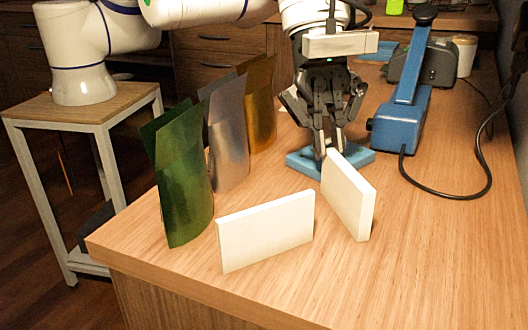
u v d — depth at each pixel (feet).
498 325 1.225
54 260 5.399
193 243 1.617
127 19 3.680
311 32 1.651
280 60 5.870
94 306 4.661
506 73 3.525
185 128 1.486
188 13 1.746
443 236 1.611
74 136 9.201
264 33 5.778
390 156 2.252
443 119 2.719
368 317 1.265
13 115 3.671
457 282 1.387
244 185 2.014
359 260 1.500
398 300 1.323
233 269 1.461
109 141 3.631
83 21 3.564
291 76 5.914
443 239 1.595
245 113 2.185
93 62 3.755
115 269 1.667
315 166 2.039
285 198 1.453
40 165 7.937
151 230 1.703
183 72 6.780
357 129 2.608
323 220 1.731
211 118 1.753
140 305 1.724
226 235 1.367
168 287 1.546
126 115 3.869
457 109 2.881
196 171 1.592
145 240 1.644
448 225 1.674
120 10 3.593
